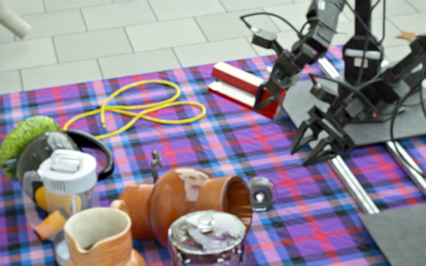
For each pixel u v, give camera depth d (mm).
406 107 2587
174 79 2883
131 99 2782
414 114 2550
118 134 2601
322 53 2217
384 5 2451
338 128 2211
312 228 2165
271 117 2286
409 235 2073
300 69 2230
